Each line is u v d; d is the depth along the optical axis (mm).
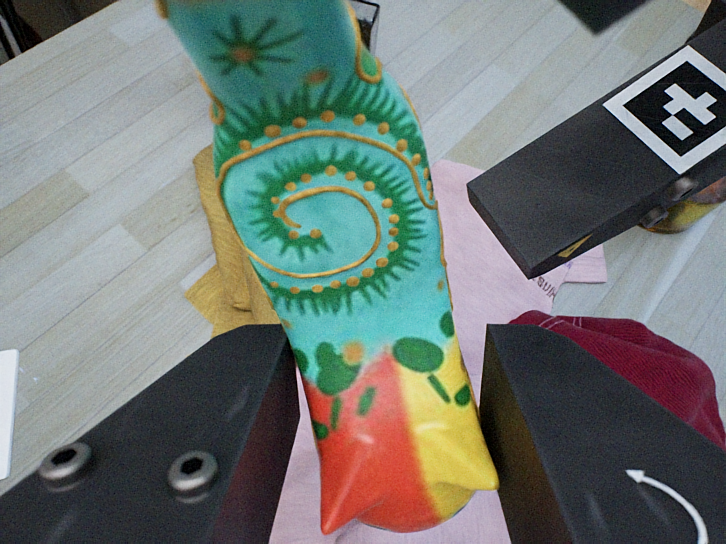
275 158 65
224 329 368
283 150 65
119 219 402
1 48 864
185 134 442
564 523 55
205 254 395
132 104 451
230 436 68
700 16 570
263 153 64
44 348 354
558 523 57
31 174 412
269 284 82
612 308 405
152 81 463
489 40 524
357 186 70
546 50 525
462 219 419
